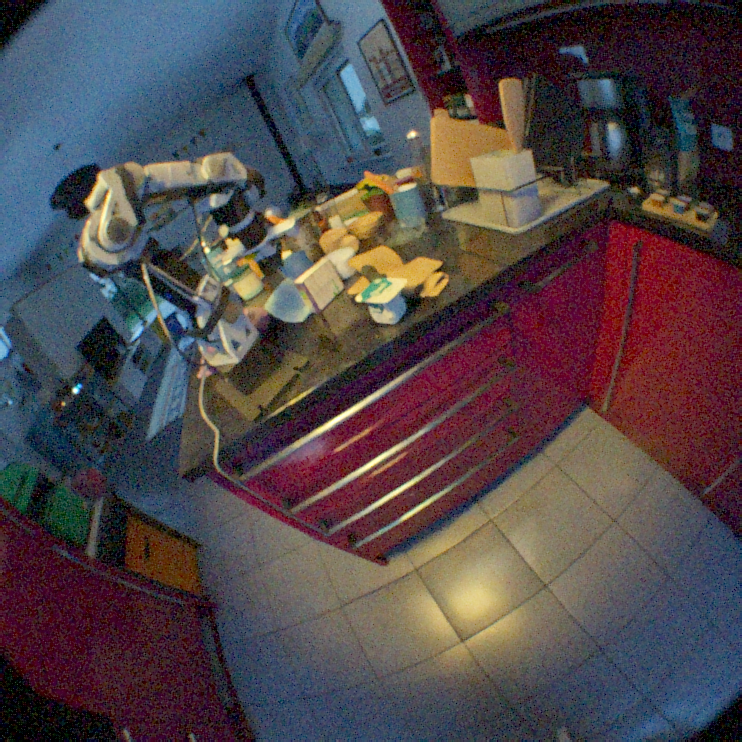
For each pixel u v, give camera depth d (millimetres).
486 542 902
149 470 1873
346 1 1100
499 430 760
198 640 660
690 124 372
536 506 925
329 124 2862
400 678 597
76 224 3349
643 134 485
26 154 858
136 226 260
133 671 292
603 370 851
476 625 685
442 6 554
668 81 359
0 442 1457
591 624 526
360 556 809
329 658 702
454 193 803
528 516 911
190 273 337
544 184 706
